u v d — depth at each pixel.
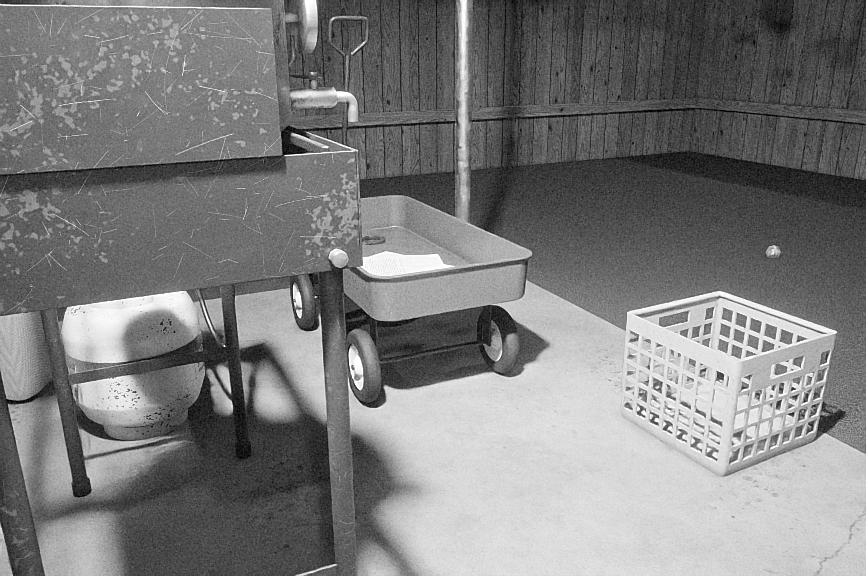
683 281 3.025
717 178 5.344
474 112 5.576
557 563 1.303
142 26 0.617
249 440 1.719
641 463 1.613
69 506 1.475
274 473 1.585
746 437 1.689
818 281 3.013
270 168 0.702
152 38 0.623
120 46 0.614
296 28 0.878
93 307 1.627
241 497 1.501
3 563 1.313
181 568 1.297
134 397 1.635
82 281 0.658
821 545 1.345
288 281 2.897
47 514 1.451
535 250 3.499
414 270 2.087
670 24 6.222
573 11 5.776
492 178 5.408
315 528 1.403
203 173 0.676
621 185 5.103
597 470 1.587
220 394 1.948
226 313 1.532
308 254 0.745
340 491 0.862
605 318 2.481
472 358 2.161
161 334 1.631
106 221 0.652
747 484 1.533
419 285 1.704
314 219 0.737
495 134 5.789
